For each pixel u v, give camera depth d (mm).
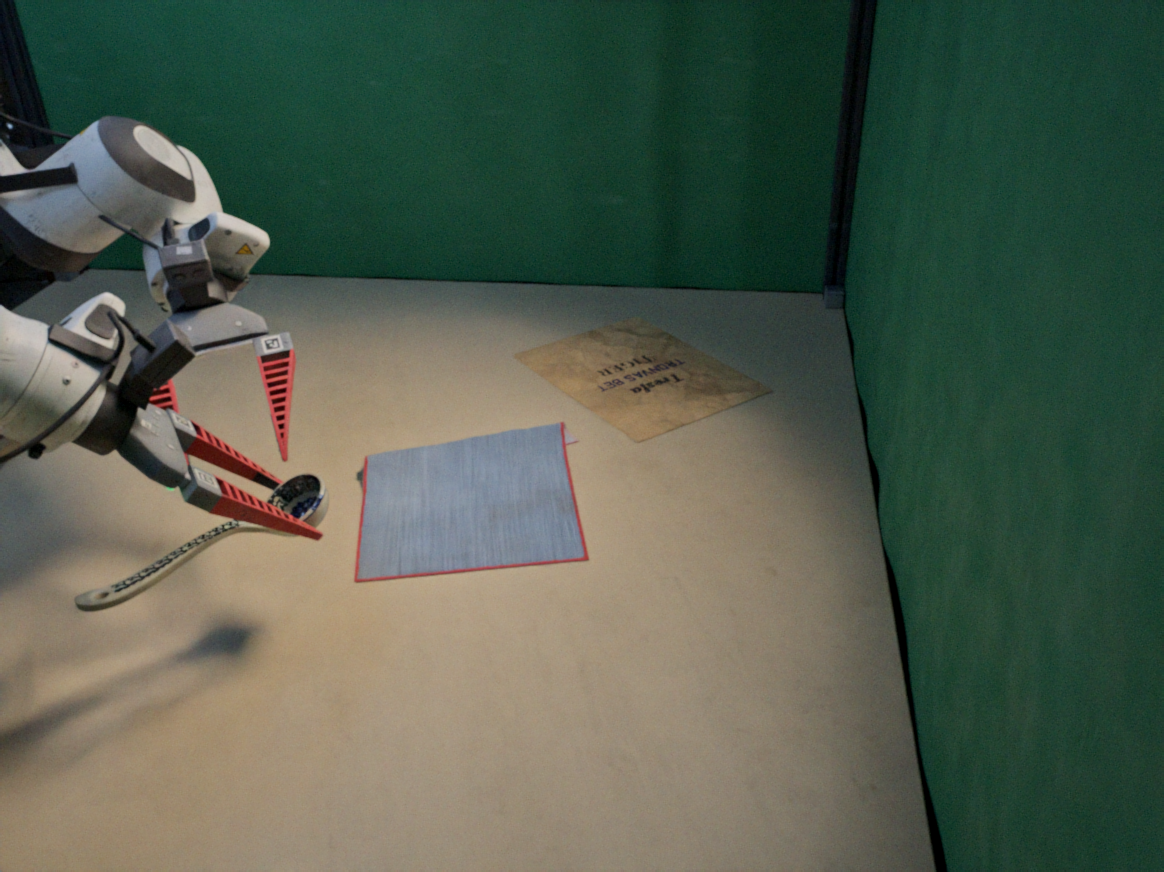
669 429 1272
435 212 1653
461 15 1495
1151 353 418
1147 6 445
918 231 992
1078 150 523
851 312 1499
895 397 1056
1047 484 552
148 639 966
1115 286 468
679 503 1136
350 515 1132
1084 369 504
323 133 1612
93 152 987
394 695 896
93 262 1791
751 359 1433
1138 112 451
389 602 1003
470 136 1584
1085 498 490
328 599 1009
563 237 1644
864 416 2001
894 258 1104
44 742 859
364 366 1444
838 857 745
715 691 890
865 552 1052
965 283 777
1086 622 472
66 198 999
